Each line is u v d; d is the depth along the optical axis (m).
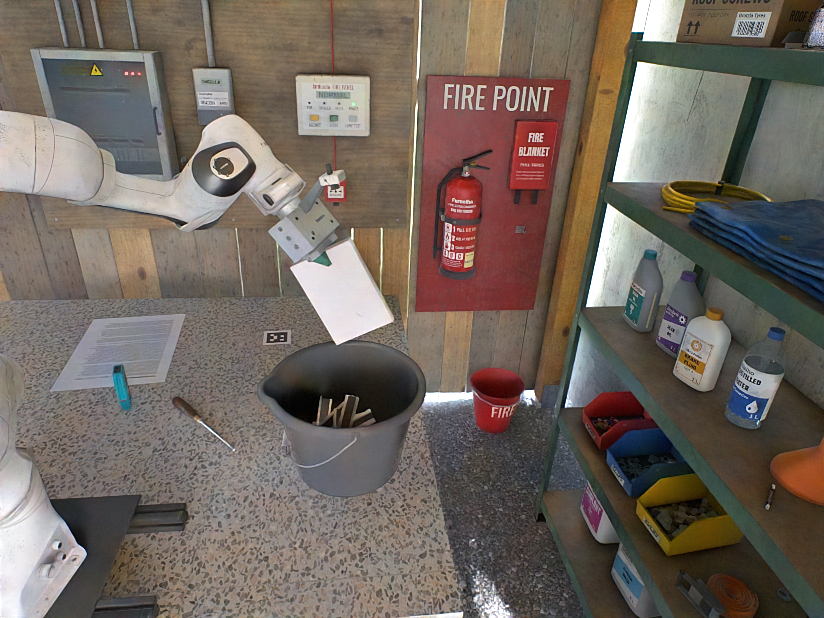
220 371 1.623
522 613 1.894
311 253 0.993
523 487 2.415
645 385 1.425
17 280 2.378
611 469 1.722
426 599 1.003
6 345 1.702
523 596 1.942
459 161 2.343
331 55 2.094
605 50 2.123
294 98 2.149
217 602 0.982
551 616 1.879
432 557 1.083
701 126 1.863
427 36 2.120
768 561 1.008
